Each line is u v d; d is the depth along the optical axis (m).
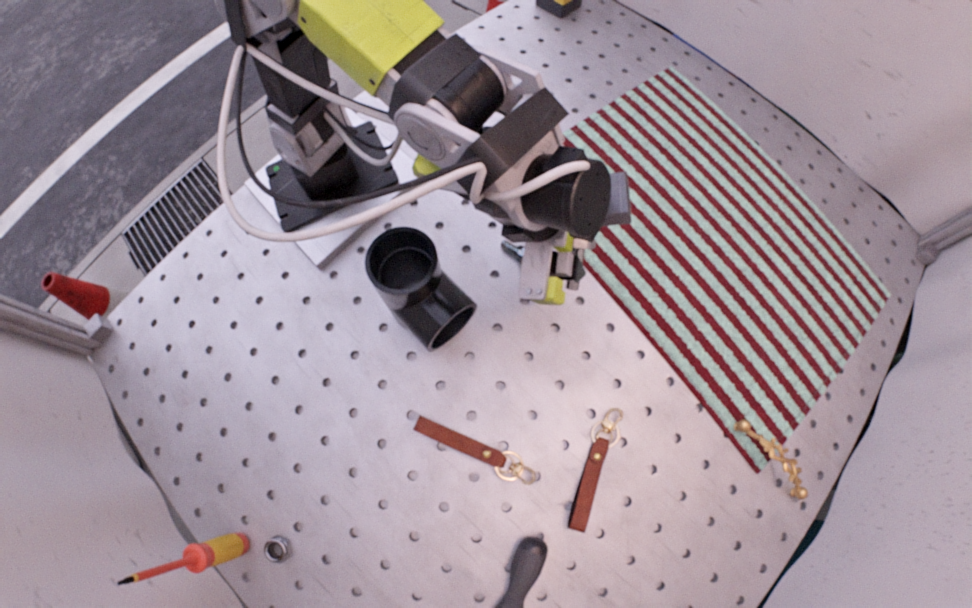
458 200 0.610
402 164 0.610
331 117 0.450
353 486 0.483
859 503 0.423
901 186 0.601
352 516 0.471
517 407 0.517
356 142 0.614
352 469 0.500
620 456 0.498
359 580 0.445
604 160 0.635
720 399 0.518
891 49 0.473
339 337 0.543
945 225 0.553
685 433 0.506
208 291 0.562
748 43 0.652
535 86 0.285
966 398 0.363
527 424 0.511
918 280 0.582
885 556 0.337
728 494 0.479
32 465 0.317
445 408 0.516
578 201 0.287
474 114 0.280
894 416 0.466
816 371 0.529
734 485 0.484
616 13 0.768
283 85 0.363
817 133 0.672
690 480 0.487
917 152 0.536
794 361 0.534
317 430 0.504
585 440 0.505
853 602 0.323
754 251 0.589
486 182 0.272
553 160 0.286
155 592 0.334
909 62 0.465
